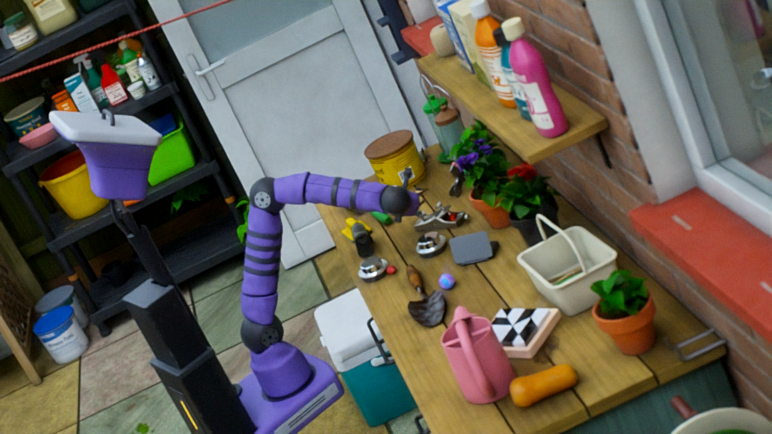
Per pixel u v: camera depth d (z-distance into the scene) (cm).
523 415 237.5
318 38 527.9
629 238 265.3
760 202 206.9
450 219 320.9
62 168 599.6
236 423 313.0
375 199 300.7
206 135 608.1
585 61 231.3
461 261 300.1
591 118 237.6
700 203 226.0
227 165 642.0
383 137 363.3
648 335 235.5
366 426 425.8
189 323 304.6
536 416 235.4
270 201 309.2
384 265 315.0
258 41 526.1
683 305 247.6
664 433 237.4
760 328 189.9
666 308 246.6
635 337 234.7
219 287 585.2
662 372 230.3
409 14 412.7
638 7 216.6
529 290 276.5
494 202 301.4
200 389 306.6
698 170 227.4
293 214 557.2
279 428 316.6
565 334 254.9
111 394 538.1
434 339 276.8
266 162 547.2
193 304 583.1
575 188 293.2
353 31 528.1
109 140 294.9
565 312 259.5
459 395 253.2
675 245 217.6
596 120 235.8
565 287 255.5
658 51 217.5
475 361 236.7
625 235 266.2
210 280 597.3
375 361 411.6
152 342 310.3
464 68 294.6
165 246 625.8
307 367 325.4
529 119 249.0
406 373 269.7
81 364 580.4
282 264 575.1
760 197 208.3
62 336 583.8
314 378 325.1
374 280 314.1
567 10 227.4
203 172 571.4
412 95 547.0
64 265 580.8
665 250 221.8
